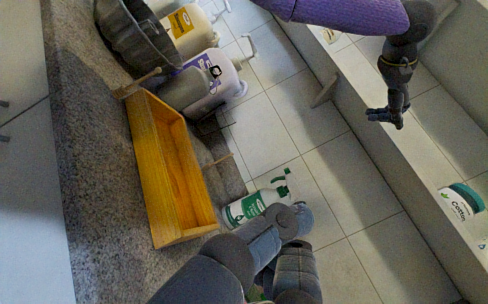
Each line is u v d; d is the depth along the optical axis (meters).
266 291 0.114
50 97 0.301
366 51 0.780
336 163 0.708
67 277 0.247
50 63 0.321
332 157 0.716
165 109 0.496
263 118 0.810
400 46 0.336
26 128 0.330
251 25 0.933
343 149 0.714
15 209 0.293
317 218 0.680
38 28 0.393
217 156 0.790
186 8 0.811
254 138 0.799
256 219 0.089
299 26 0.698
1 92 0.371
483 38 0.507
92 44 0.421
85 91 0.339
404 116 0.693
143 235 0.306
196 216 0.450
